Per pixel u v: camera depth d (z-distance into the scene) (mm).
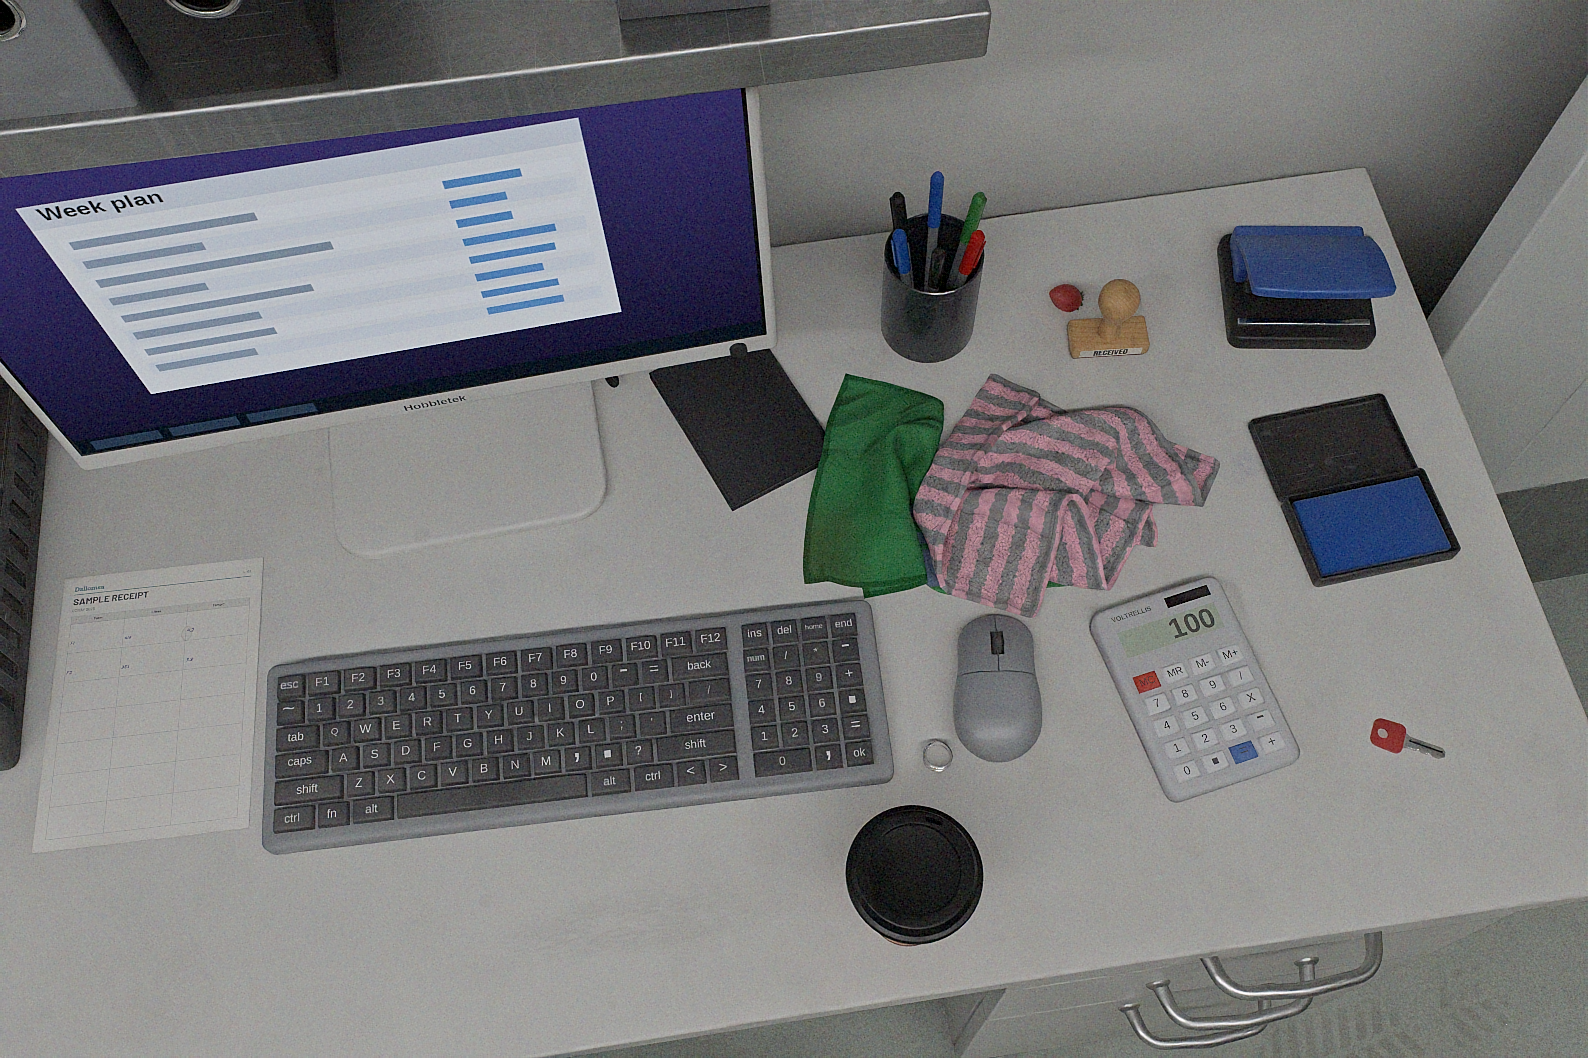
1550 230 1116
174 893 1014
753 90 858
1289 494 1126
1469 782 1030
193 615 1103
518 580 1111
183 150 700
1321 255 1149
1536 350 1289
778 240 1318
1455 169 1375
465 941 996
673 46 691
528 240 926
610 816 1031
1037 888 1003
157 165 819
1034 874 1007
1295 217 1242
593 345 1028
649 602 1101
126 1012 981
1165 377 1177
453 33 697
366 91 684
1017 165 1273
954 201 1305
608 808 1020
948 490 1095
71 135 682
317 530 1133
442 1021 974
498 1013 975
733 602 1100
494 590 1108
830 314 1210
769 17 697
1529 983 1671
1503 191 1418
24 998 986
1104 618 1067
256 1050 968
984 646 1047
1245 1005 1511
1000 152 1254
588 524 1130
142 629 1099
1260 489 1132
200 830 1032
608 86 702
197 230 866
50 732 1065
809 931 994
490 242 921
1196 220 1243
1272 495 1129
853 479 1141
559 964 988
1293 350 1186
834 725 1034
